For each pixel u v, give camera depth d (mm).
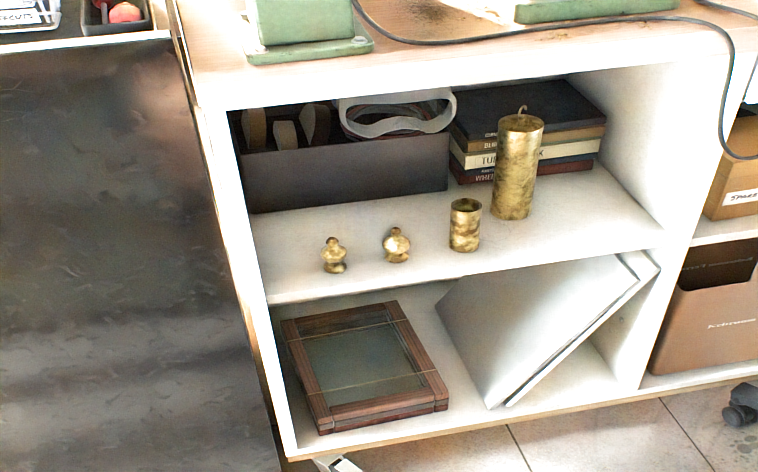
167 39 781
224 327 1103
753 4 932
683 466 1502
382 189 1244
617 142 1262
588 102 1284
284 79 808
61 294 996
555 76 1368
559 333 1325
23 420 1160
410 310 1628
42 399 1135
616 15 914
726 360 1483
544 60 857
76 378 1117
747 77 959
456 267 1122
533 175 1155
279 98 823
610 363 1480
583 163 1300
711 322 1380
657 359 1439
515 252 1146
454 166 1293
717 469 1495
